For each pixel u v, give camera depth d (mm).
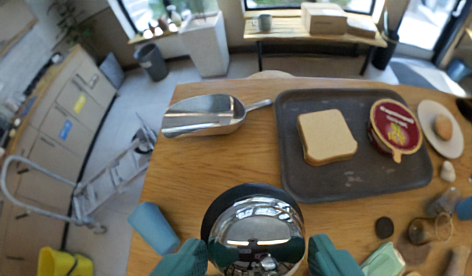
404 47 1644
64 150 1346
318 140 344
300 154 370
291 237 97
